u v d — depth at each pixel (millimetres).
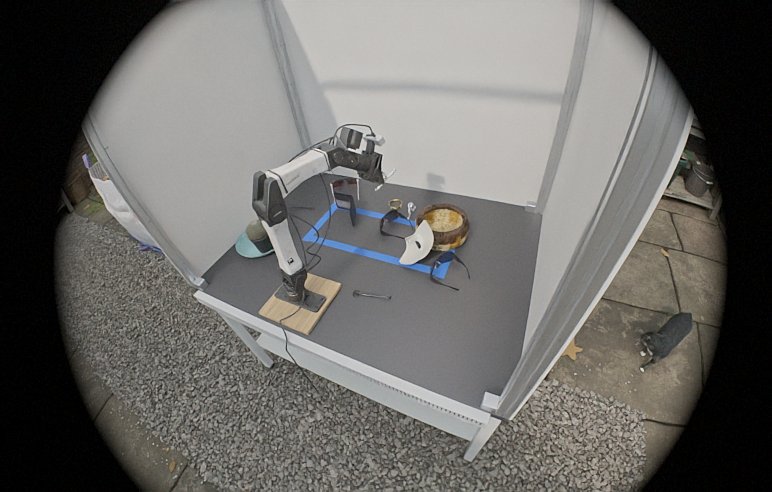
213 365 1796
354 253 1231
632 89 348
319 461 1386
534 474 1248
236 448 1435
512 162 1225
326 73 1290
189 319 2064
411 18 998
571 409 1427
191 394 1658
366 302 1050
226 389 1674
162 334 1987
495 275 1078
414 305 1021
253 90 1229
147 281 2398
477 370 843
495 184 1330
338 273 1161
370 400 1568
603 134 483
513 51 942
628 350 1585
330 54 1218
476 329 935
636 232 278
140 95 822
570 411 1421
